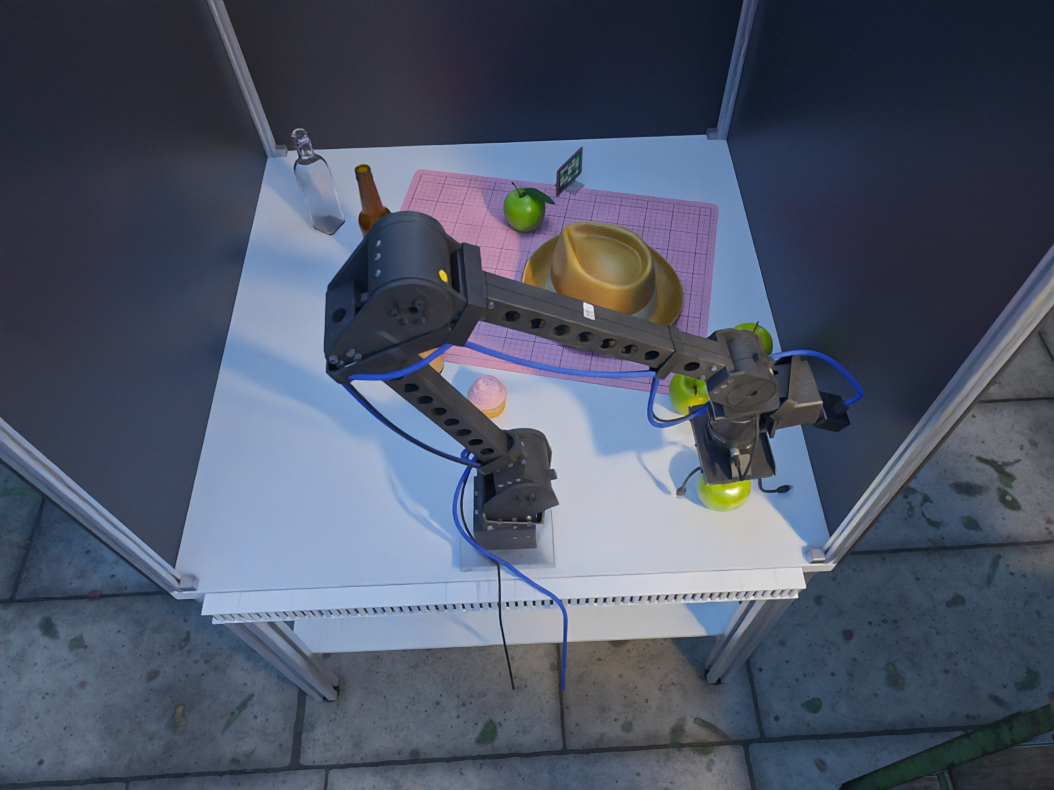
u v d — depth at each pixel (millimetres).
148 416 1050
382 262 636
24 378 797
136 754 1684
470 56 1433
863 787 1489
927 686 1733
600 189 1516
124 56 1027
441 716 1716
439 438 1216
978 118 711
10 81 795
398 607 1088
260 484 1177
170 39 1165
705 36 1418
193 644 1811
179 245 1166
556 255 1315
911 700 1718
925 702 1715
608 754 1668
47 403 833
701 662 1770
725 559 1100
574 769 1653
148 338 1059
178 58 1189
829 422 932
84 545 1951
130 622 1842
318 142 1580
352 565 1105
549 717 1711
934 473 2021
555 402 1249
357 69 1446
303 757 1675
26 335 803
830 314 1080
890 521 1950
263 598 1084
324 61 1430
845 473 1051
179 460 1136
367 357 691
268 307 1367
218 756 1679
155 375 1075
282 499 1163
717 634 1573
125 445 988
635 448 1200
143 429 1035
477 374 1281
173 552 1105
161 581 1051
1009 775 1169
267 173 1558
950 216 764
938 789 1463
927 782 1470
